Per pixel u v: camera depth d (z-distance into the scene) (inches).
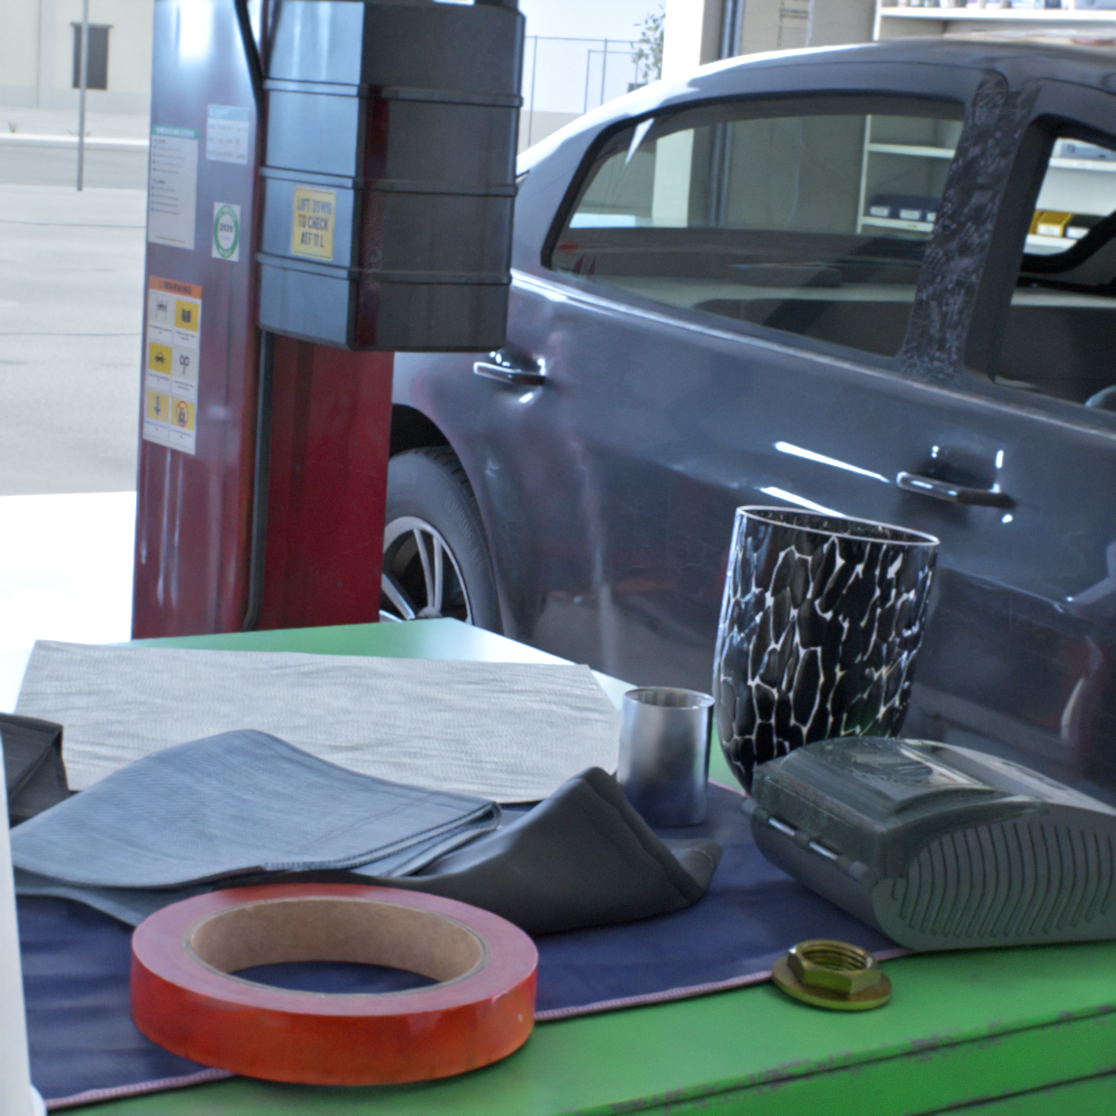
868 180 341.88
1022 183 128.12
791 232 202.49
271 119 107.44
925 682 123.54
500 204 104.97
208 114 113.46
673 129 158.68
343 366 114.37
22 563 269.50
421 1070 25.46
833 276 197.85
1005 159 128.76
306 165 104.84
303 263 105.21
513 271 164.23
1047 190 330.91
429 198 103.00
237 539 113.26
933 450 124.78
